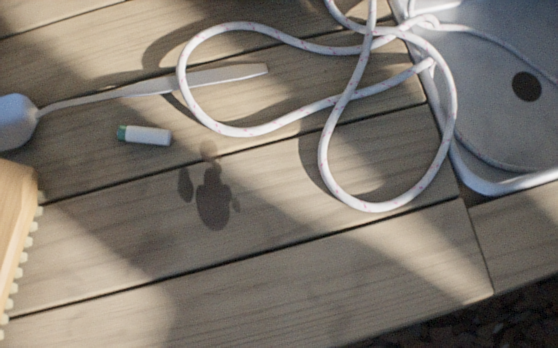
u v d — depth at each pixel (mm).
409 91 642
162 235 598
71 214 603
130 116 633
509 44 783
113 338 569
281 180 614
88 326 572
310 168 617
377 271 589
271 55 653
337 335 571
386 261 591
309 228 600
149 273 587
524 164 743
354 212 605
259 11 669
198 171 616
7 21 668
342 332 572
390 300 581
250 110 635
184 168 617
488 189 611
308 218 603
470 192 623
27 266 588
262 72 643
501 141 752
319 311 578
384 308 578
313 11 669
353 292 583
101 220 602
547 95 771
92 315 575
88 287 583
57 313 575
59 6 673
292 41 648
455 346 1175
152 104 637
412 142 626
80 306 577
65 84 644
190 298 581
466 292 582
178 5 671
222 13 668
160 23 665
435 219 603
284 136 629
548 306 1195
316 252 594
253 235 598
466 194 632
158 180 614
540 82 776
